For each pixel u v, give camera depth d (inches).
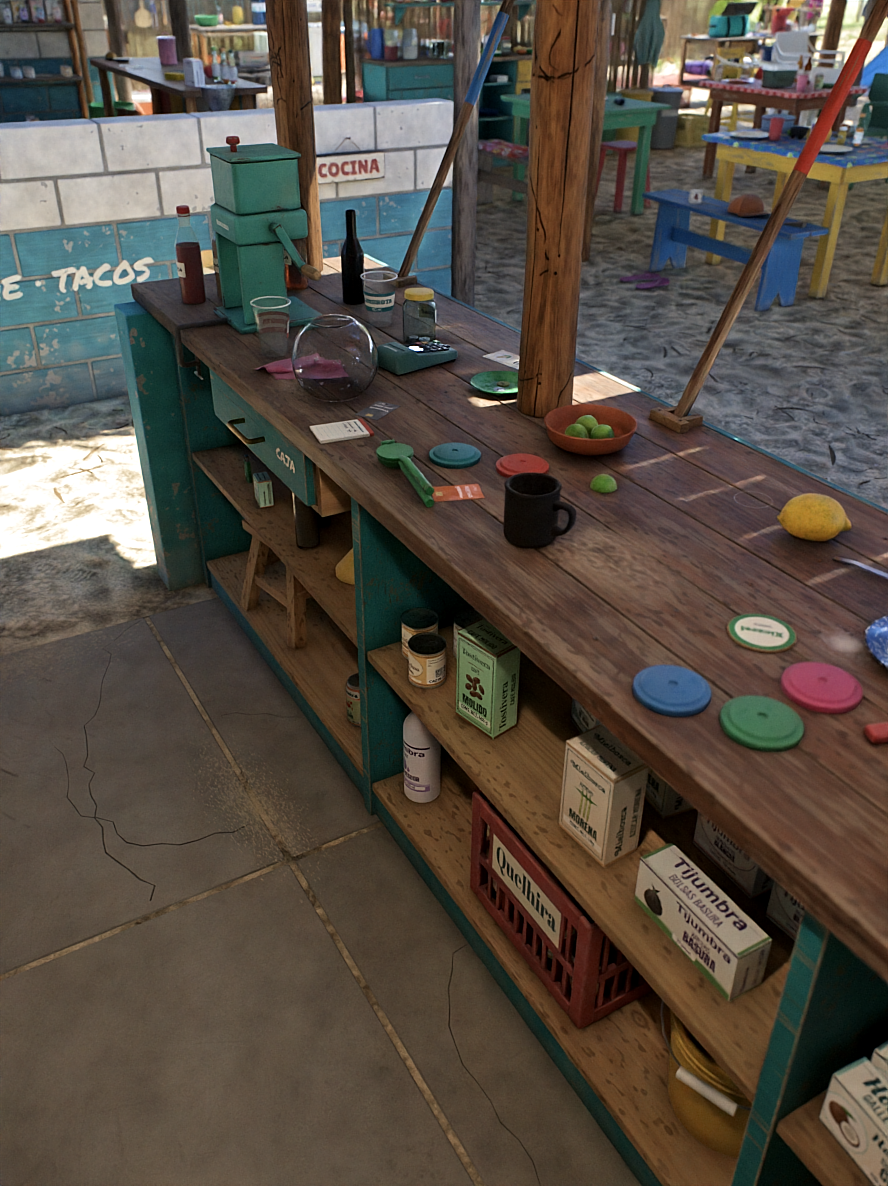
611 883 61.88
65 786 95.05
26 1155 66.20
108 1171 65.32
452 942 80.17
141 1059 71.76
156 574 127.45
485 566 59.89
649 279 240.88
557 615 55.45
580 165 70.42
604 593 57.40
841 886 39.41
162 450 115.21
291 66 103.87
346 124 176.61
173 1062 71.56
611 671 51.12
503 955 74.44
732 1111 57.42
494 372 86.23
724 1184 60.92
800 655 52.53
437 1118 68.33
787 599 56.94
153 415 112.81
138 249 168.89
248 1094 69.58
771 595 57.29
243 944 79.96
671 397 179.86
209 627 117.56
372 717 86.23
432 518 65.00
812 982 44.28
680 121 410.88
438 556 61.29
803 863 40.38
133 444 161.81
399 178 185.86
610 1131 66.52
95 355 173.31
